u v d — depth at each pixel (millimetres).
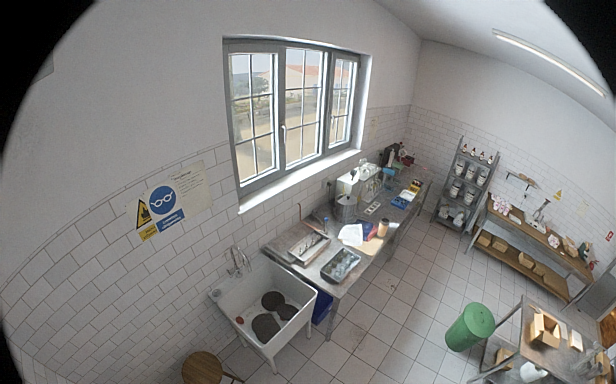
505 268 2941
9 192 221
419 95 2886
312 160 1995
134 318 998
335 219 2088
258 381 1764
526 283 2694
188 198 1048
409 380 1805
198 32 598
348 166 2347
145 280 1000
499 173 2707
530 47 778
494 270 2906
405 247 3192
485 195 3052
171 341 1328
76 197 534
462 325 1815
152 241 962
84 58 286
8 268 258
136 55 462
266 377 1802
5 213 220
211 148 1023
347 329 2229
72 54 229
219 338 1833
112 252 775
